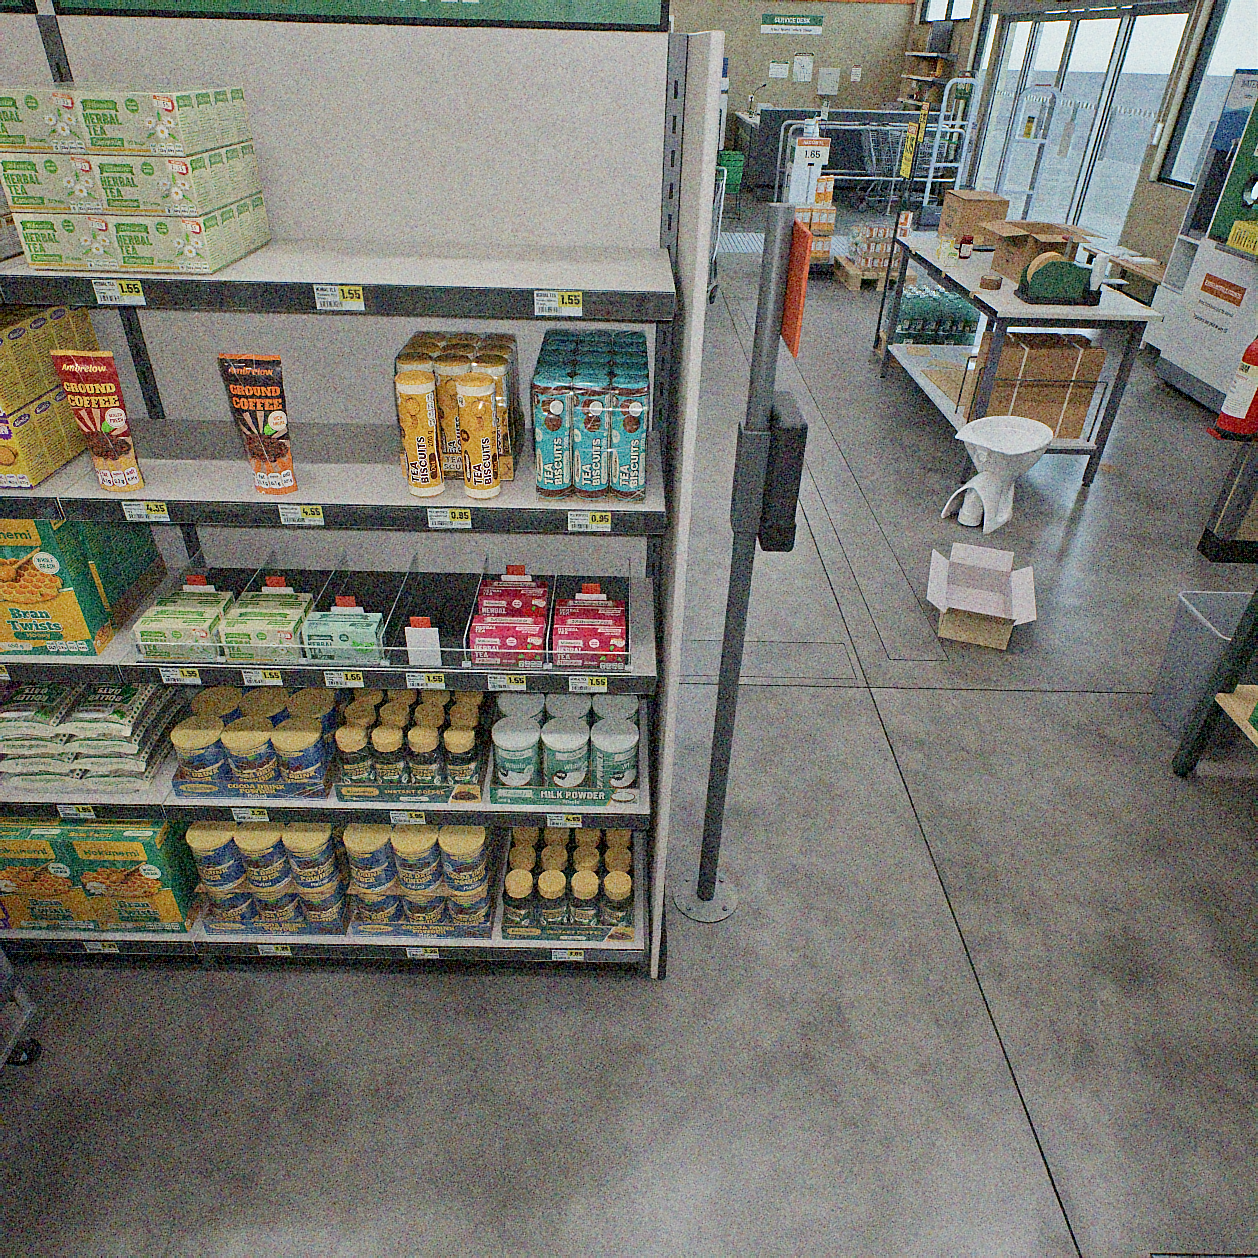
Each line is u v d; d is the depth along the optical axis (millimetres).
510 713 1832
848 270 8006
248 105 1458
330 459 1600
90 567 1650
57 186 1247
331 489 1495
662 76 1434
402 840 1847
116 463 1437
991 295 4196
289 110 1461
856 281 7936
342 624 1621
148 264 1303
